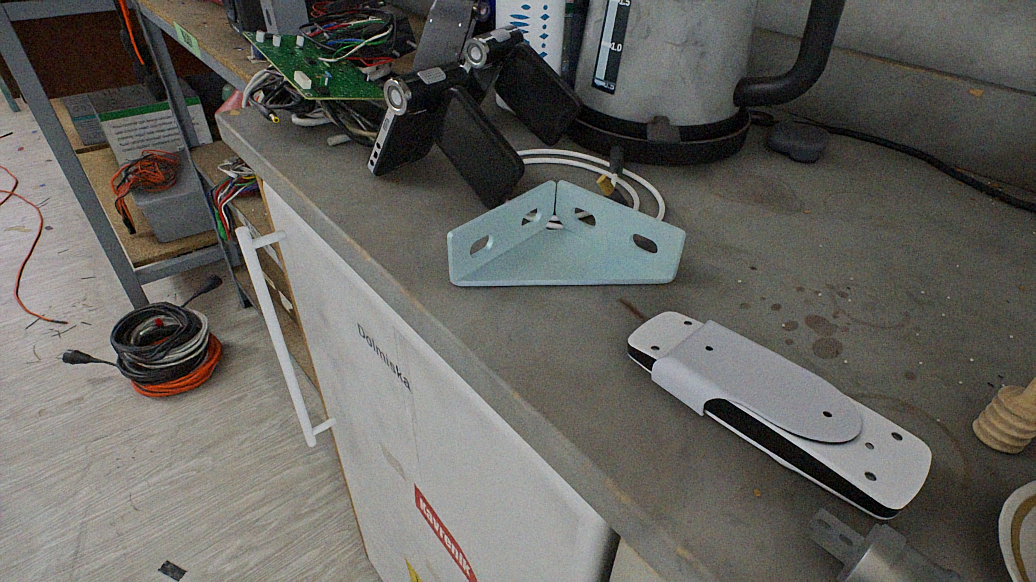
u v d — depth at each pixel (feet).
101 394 4.666
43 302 5.559
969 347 1.036
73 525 3.774
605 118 1.620
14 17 3.829
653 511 0.758
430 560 2.126
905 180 1.577
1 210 6.886
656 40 1.455
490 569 1.567
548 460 0.904
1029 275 1.226
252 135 1.687
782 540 0.731
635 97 1.542
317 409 4.609
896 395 0.937
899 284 1.185
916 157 1.704
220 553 3.655
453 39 1.965
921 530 0.748
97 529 3.757
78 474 4.076
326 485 4.065
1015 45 1.502
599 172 1.543
